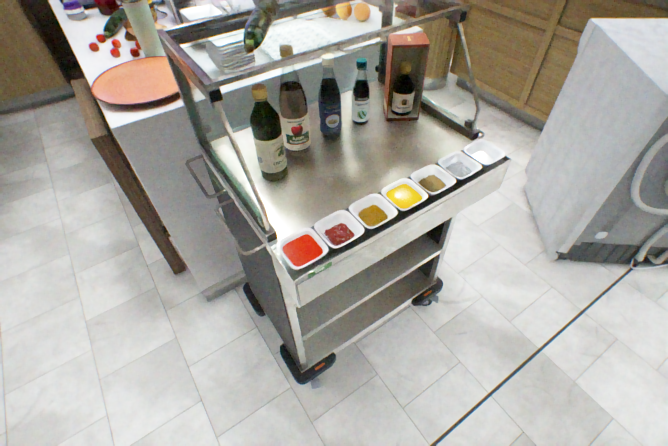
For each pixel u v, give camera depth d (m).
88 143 2.489
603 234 1.618
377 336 1.549
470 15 2.526
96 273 1.784
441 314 1.611
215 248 1.482
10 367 1.492
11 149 2.456
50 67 2.670
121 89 1.104
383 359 1.484
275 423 1.336
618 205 1.482
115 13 1.418
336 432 1.313
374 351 1.507
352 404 1.374
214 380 1.440
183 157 1.156
